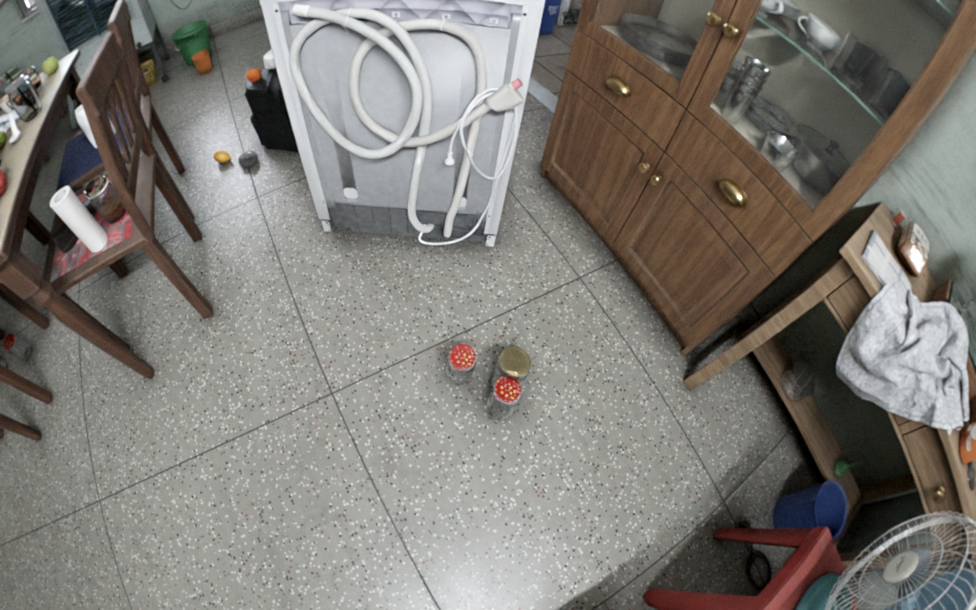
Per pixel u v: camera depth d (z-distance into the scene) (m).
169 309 1.281
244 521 1.005
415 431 1.137
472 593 0.951
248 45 2.156
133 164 0.818
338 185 1.201
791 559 0.601
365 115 0.932
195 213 1.473
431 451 1.115
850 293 0.572
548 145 1.410
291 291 1.319
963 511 0.306
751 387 1.211
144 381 1.164
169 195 1.172
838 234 0.811
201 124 1.750
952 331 0.397
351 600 0.932
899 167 0.538
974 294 0.414
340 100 0.912
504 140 0.984
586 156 1.257
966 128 0.295
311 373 1.201
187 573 0.922
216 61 2.077
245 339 1.241
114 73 0.650
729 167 0.786
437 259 1.385
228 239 1.413
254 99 1.386
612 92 1.007
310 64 0.814
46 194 1.589
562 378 1.215
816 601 0.491
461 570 0.977
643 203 1.123
